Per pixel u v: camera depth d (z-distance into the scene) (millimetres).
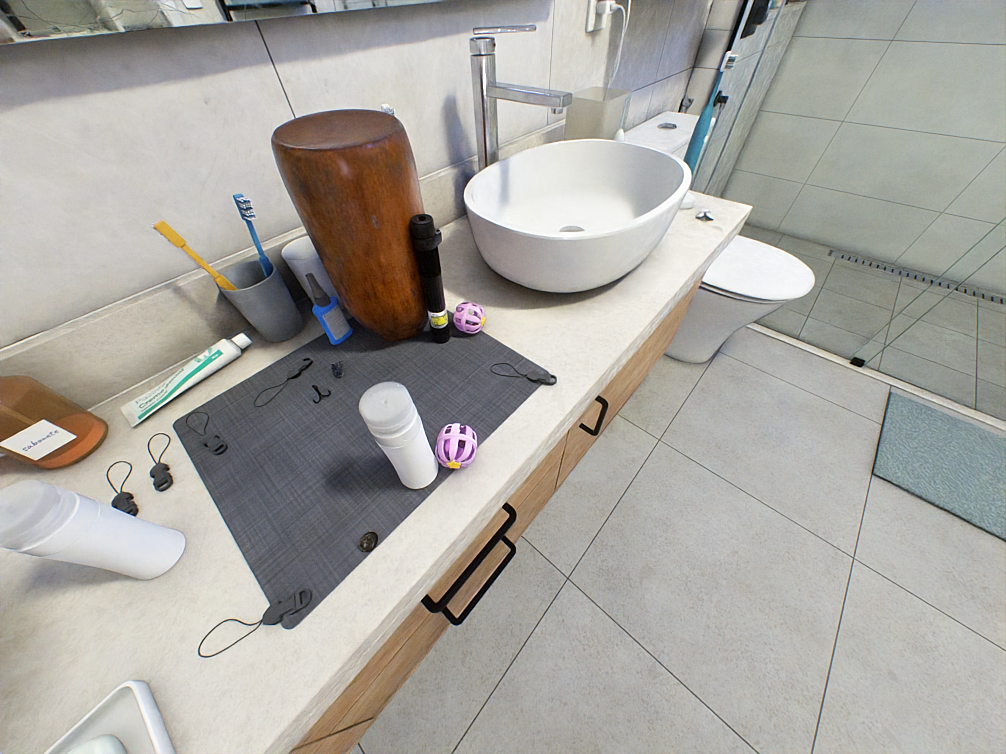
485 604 959
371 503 353
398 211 358
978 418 1280
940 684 824
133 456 400
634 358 720
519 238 463
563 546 1048
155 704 257
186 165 417
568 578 993
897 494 1116
